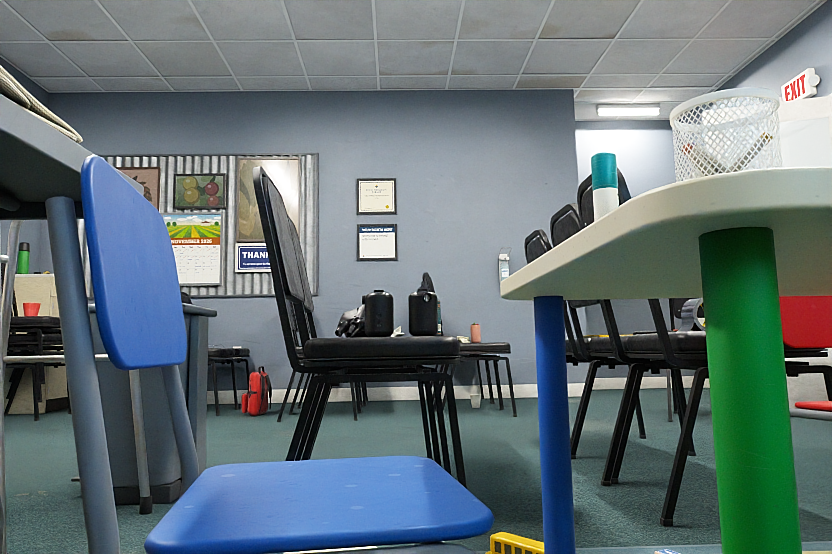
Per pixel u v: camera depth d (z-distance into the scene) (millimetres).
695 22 4469
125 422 1775
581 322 5325
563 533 843
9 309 1722
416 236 5379
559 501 848
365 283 5317
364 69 5122
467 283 5340
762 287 382
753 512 369
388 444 2786
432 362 1516
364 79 5313
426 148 5478
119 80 5242
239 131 5451
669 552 1152
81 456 395
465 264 5360
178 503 504
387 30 4504
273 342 5234
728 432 383
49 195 1028
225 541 404
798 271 638
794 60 4556
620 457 1924
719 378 391
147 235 570
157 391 1785
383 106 5515
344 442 2872
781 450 371
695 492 1780
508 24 4446
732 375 383
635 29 4553
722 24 4503
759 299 381
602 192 615
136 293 499
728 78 5417
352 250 5349
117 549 390
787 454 372
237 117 5466
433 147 5481
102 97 5455
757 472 370
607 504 1664
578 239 520
